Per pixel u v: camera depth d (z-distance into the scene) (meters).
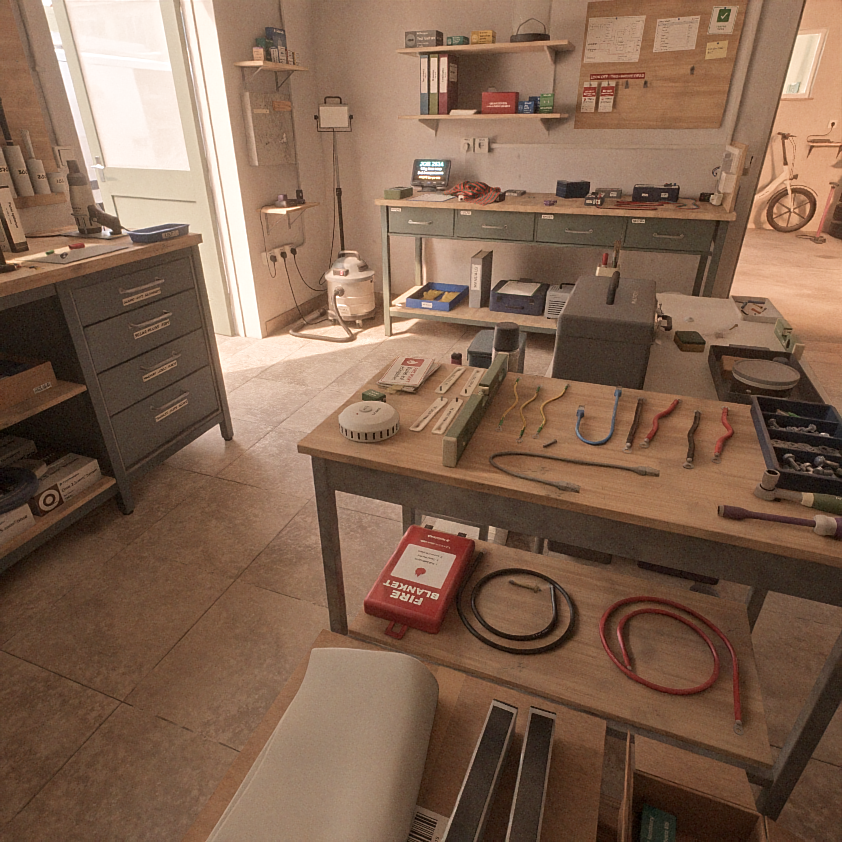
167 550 1.888
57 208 2.287
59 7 3.256
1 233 1.803
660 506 0.805
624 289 1.365
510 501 0.872
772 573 0.767
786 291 4.648
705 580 1.728
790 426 0.986
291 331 3.755
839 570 0.731
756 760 0.948
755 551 0.761
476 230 3.226
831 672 0.799
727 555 0.779
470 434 0.971
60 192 2.269
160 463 2.371
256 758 0.845
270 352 3.502
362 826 0.707
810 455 0.876
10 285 1.510
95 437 1.975
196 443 2.516
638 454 0.930
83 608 1.665
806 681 1.433
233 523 2.012
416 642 1.164
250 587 1.735
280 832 0.742
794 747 0.880
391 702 0.833
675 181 3.330
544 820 0.767
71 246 1.817
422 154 3.785
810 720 0.846
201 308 2.238
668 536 0.799
